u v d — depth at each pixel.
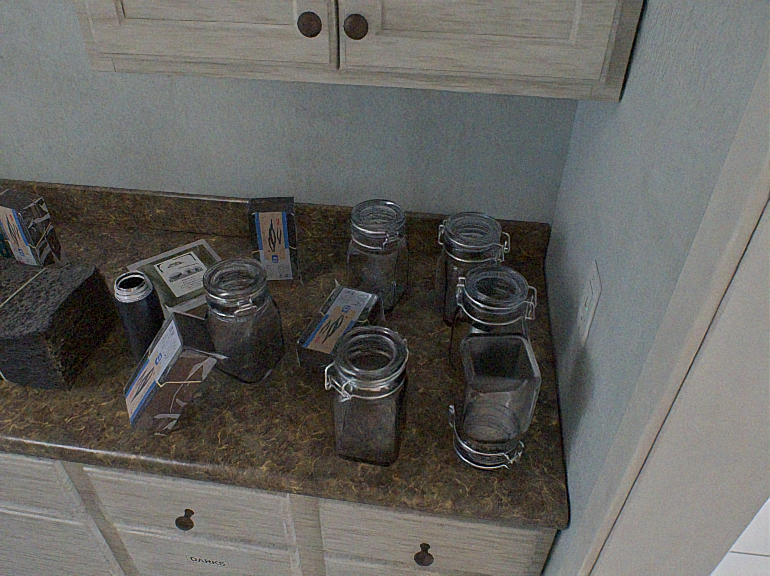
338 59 0.814
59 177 1.393
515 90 0.813
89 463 0.948
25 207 1.169
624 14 0.734
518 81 0.805
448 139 1.197
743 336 0.463
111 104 1.255
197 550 1.093
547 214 1.270
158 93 1.224
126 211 1.403
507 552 0.941
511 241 1.302
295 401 1.019
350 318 1.085
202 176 1.335
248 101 1.207
